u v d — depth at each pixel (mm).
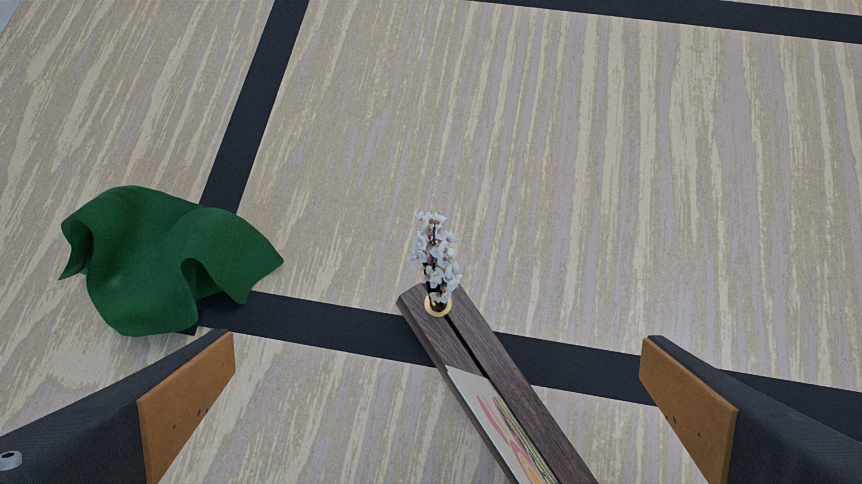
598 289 334
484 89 391
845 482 66
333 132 383
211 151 381
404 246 350
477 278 340
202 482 303
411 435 308
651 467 297
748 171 360
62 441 73
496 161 370
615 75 391
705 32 402
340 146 379
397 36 412
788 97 379
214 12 428
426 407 313
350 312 335
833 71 386
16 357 333
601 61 396
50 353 333
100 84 407
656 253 341
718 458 91
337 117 388
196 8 430
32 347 335
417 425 310
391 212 359
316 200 364
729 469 90
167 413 96
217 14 427
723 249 341
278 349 329
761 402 88
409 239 351
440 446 305
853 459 70
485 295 336
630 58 396
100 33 425
